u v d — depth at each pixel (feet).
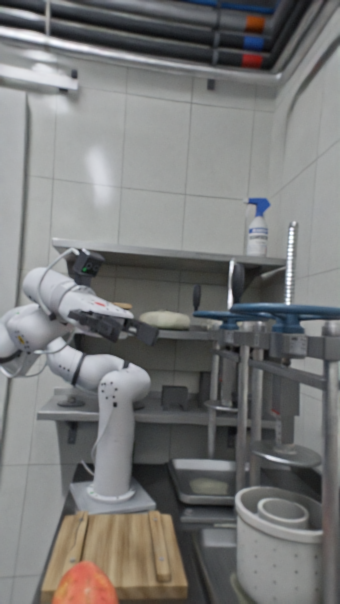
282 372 2.405
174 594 2.339
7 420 5.460
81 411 4.571
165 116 5.900
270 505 2.574
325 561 1.948
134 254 4.720
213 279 5.878
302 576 2.188
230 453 5.789
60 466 5.512
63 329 2.695
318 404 4.107
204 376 4.941
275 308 2.198
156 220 5.817
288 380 2.442
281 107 5.802
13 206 5.421
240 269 2.465
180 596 2.342
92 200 5.722
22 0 5.494
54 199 5.662
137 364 5.690
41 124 5.690
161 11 5.712
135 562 2.522
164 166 5.867
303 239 4.685
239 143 6.013
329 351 1.924
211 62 5.826
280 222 5.415
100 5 5.666
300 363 4.534
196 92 5.969
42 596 2.260
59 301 2.347
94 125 5.775
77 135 5.740
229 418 4.711
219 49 6.034
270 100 6.094
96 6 5.678
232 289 2.473
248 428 5.041
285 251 5.165
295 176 5.077
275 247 5.514
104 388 3.385
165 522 3.008
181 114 5.929
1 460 5.432
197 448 5.737
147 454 5.651
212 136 5.970
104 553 2.596
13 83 5.673
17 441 5.463
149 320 5.005
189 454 5.720
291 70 5.003
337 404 1.971
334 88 4.355
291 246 2.521
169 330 4.976
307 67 5.083
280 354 2.430
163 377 5.725
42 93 5.711
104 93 5.811
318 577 2.204
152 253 4.692
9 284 5.368
